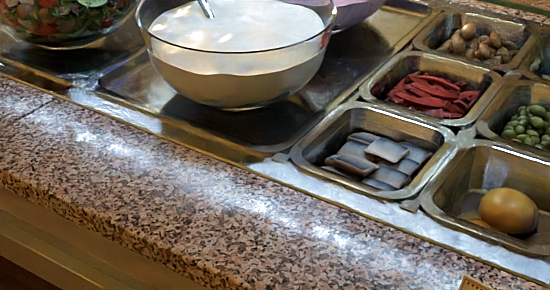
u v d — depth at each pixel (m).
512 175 0.872
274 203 0.788
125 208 0.780
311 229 0.752
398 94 0.993
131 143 0.884
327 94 1.012
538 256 0.716
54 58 1.100
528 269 0.704
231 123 0.949
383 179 0.861
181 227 0.754
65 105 0.958
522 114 0.969
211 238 0.740
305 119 0.957
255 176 0.828
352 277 0.694
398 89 1.022
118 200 0.792
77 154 0.864
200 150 0.872
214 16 1.016
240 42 0.946
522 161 0.858
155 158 0.857
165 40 0.952
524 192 0.872
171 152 0.868
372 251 0.724
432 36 1.147
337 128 0.933
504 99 0.965
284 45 0.940
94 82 1.001
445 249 0.727
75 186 0.812
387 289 0.681
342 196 0.798
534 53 1.076
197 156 0.861
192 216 0.769
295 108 0.980
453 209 0.870
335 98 0.966
